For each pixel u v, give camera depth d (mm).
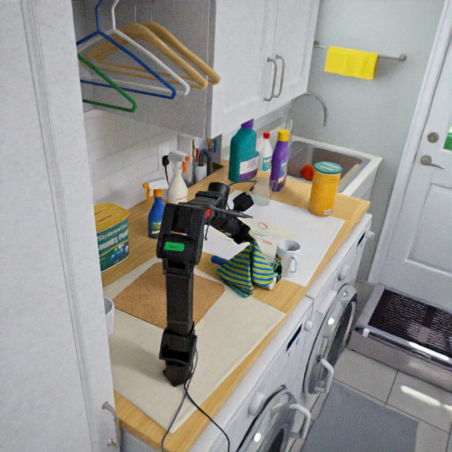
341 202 1973
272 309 1349
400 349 2476
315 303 1504
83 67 1413
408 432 2185
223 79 1266
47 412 804
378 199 2930
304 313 1420
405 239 2950
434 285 2979
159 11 1218
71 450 907
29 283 672
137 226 1709
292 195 2006
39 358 742
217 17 1148
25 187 612
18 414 741
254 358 1192
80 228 717
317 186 1787
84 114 1466
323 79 2790
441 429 2222
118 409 1029
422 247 2916
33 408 768
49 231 674
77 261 735
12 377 703
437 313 2680
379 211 2961
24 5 527
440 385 2418
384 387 2421
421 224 2863
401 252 3003
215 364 1157
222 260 1485
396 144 2724
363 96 2707
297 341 1435
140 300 1344
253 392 1176
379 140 2767
